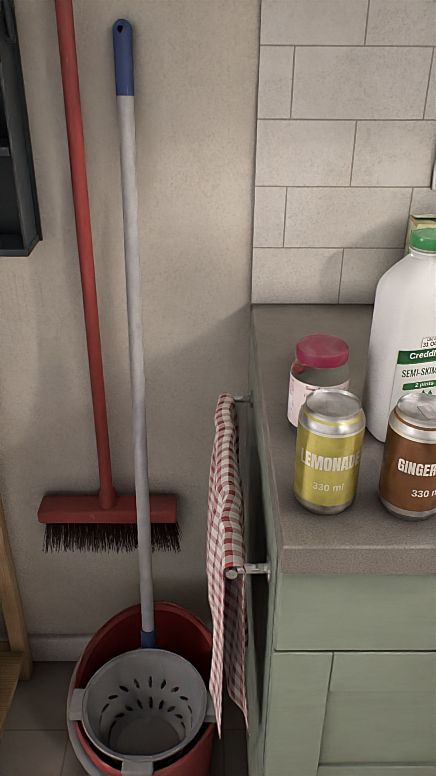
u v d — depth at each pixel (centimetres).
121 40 96.7
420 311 73.8
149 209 111.3
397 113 103.7
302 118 103.9
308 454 68.0
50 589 153.6
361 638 77.1
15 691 156.2
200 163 107.8
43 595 154.5
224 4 96.9
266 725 87.4
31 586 153.1
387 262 115.4
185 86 102.2
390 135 105.3
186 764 118.7
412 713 84.9
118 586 153.4
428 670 79.9
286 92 102.1
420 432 65.0
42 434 132.9
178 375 126.7
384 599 74.0
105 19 97.7
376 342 79.6
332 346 80.0
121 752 127.6
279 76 101.0
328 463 67.3
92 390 122.4
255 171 107.9
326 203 110.4
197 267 116.3
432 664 79.4
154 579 152.4
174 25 98.2
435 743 88.0
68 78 97.1
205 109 103.8
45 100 103.0
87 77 101.5
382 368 79.0
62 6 92.8
